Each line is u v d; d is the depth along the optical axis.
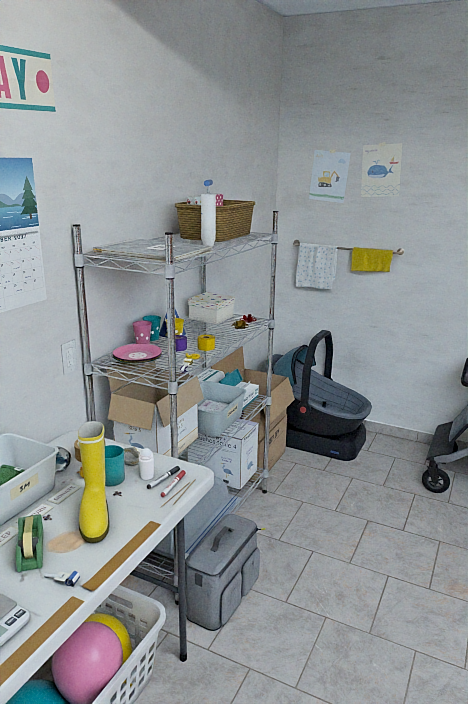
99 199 1.974
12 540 1.428
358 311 3.408
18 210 1.655
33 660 1.100
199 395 2.222
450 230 3.036
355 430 3.456
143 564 2.407
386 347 3.398
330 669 1.929
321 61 3.066
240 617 2.140
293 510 2.793
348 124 3.104
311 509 2.803
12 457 1.718
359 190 3.186
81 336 2.009
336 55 3.023
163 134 2.254
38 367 1.842
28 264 1.724
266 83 3.030
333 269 3.314
